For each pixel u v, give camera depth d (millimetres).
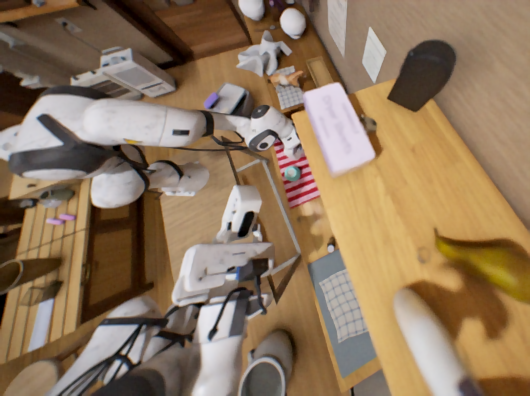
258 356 1020
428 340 166
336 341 599
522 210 269
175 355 284
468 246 246
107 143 363
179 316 521
